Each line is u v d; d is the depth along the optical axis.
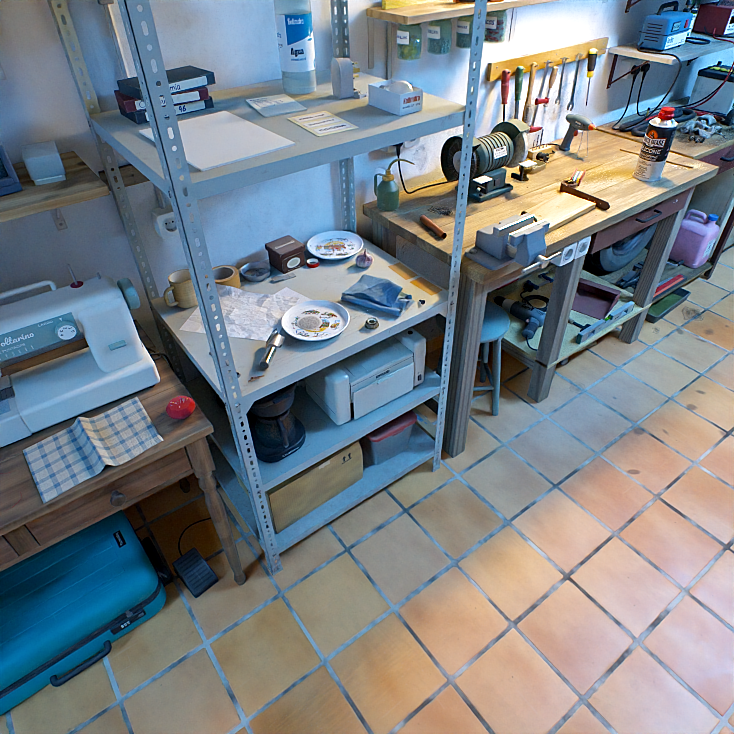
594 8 2.161
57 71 1.239
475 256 1.624
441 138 2.033
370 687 1.564
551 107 2.312
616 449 2.212
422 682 1.572
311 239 1.872
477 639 1.660
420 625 1.694
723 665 1.594
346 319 1.529
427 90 1.882
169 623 1.711
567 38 2.157
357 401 1.673
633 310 2.563
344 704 1.532
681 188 2.048
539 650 1.633
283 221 1.806
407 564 1.848
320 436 1.682
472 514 1.992
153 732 1.488
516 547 1.890
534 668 1.595
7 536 1.157
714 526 1.940
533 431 2.293
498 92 2.085
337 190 1.872
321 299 1.633
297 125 1.216
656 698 1.532
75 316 1.225
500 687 1.559
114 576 1.600
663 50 2.275
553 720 1.495
